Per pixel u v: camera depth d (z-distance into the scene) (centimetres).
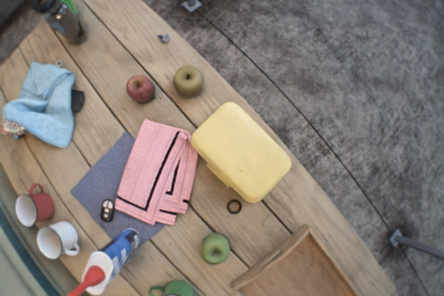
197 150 46.4
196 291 50.3
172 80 54.7
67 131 53.5
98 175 52.6
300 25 134.4
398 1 138.4
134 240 48.0
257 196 45.1
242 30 133.7
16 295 36.8
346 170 126.4
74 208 52.0
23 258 47.0
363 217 123.8
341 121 128.9
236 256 51.4
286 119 128.9
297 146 127.6
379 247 121.9
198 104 54.2
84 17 56.6
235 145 45.9
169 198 51.1
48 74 53.2
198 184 52.6
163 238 51.5
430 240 121.4
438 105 130.4
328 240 51.3
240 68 131.5
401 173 126.0
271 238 51.5
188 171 51.7
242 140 46.0
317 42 133.4
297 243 46.8
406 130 128.5
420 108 130.0
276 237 51.5
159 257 51.1
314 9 135.7
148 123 51.5
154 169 51.0
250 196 45.1
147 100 51.9
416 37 135.4
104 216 50.5
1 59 133.7
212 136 46.0
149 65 55.1
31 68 54.8
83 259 50.9
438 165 126.3
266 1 135.9
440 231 121.9
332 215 51.9
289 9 135.5
